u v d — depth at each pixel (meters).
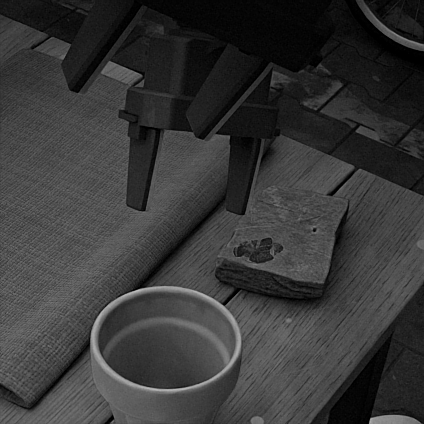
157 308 0.789
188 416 0.733
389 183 1.026
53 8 2.731
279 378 0.856
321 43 0.518
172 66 0.763
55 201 0.977
